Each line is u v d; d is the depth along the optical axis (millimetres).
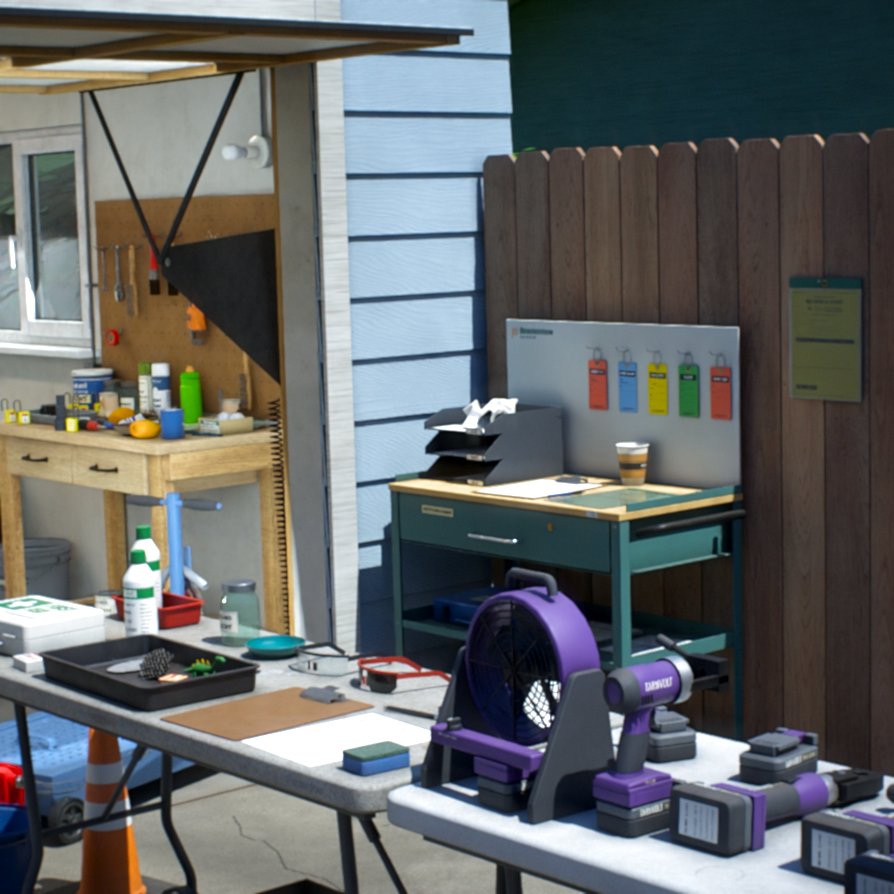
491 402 5767
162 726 3549
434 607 5815
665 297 5550
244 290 6000
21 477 8332
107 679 3728
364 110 5761
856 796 2954
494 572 6196
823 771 3143
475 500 5451
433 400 6014
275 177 5813
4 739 5664
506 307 6038
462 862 5045
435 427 5774
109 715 3679
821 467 5197
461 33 5064
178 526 6037
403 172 5872
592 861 2751
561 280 5851
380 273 5847
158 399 7252
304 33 4777
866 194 5005
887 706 5111
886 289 4988
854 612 5163
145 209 7383
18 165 8110
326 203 5669
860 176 5014
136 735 3614
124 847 4763
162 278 7342
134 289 7401
